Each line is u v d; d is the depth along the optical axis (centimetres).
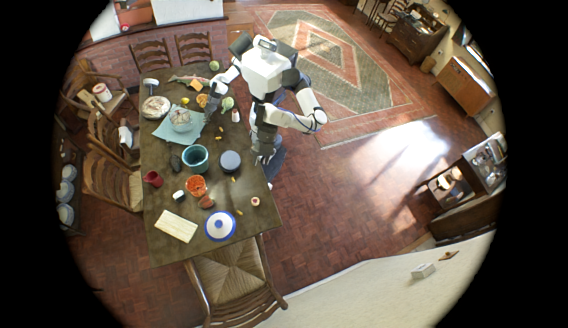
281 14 440.6
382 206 227.4
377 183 242.3
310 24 431.4
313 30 417.7
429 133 302.1
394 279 98.8
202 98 169.0
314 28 423.4
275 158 222.3
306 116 104.4
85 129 227.9
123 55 217.6
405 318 53.9
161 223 118.3
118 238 174.2
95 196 111.8
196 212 125.8
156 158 140.9
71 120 208.8
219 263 140.1
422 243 209.2
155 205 124.2
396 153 270.9
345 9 514.6
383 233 211.0
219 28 241.1
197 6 210.6
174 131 153.8
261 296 112.1
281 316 114.6
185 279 166.8
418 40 368.3
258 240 129.0
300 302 133.4
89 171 115.6
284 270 181.8
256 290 132.8
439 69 388.6
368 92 330.2
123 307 145.0
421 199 238.6
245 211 130.3
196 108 168.9
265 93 122.1
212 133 157.9
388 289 88.3
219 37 251.2
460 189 233.8
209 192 133.6
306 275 181.7
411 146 281.7
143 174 133.4
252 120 156.2
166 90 175.6
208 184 136.3
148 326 141.7
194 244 116.1
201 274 133.9
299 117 93.1
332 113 292.7
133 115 248.0
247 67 112.2
